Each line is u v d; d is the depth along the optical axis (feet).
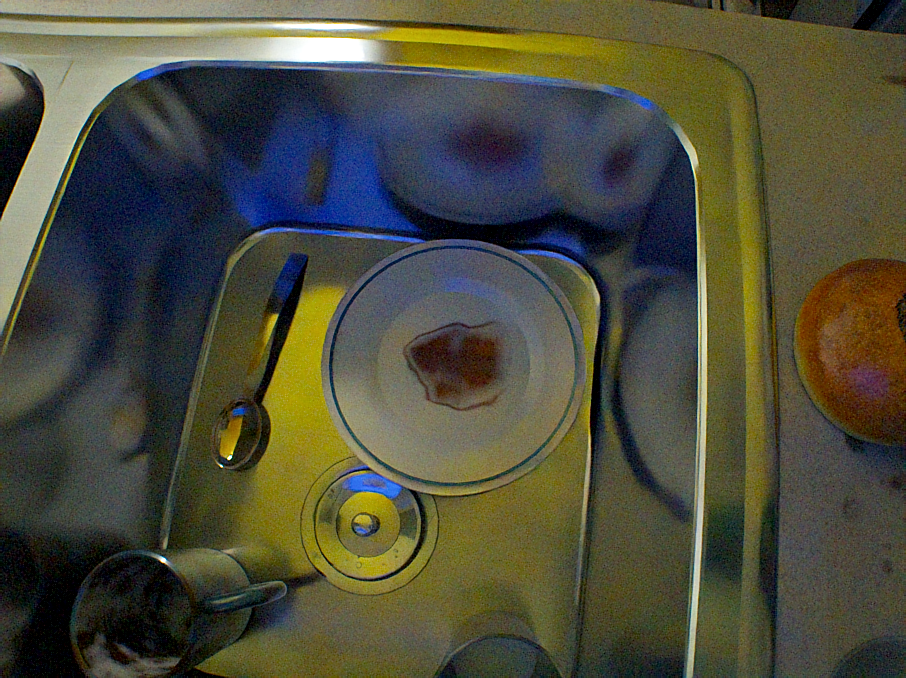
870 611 0.717
